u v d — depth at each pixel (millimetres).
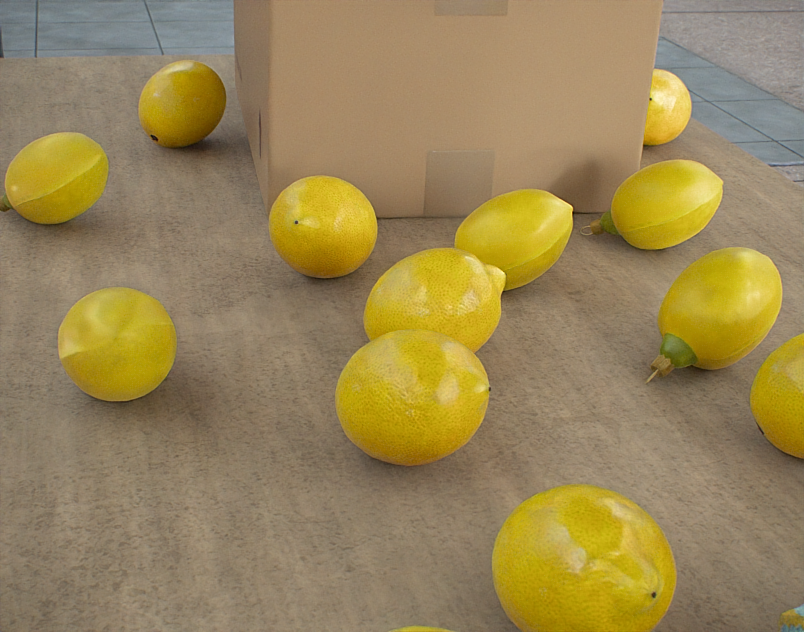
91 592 461
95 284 710
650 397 618
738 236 827
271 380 616
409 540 500
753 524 521
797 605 473
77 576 469
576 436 580
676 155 983
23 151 764
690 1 2609
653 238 773
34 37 2041
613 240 810
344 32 762
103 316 543
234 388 607
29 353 630
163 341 558
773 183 931
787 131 1742
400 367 513
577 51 796
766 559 499
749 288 620
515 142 817
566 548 405
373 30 765
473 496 531
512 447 569
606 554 401
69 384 603
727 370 649
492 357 650
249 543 493
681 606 469
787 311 720
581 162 833
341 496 526
